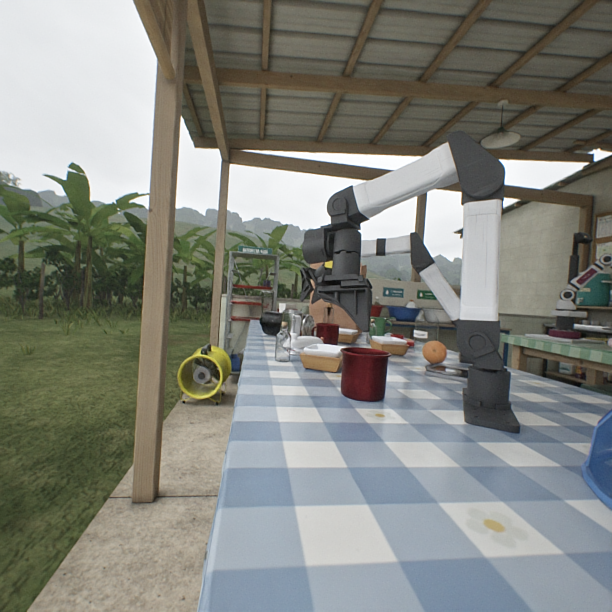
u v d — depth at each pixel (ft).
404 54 8.287
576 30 7.717
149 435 4.643
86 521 4.228
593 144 13.466
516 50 8.376
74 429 7.074
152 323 4.603
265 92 9.430
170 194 4.589
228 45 7.866
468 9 6.993
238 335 12.297
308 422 1.473
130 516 4.375
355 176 12.738
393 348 3.542
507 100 9.418
